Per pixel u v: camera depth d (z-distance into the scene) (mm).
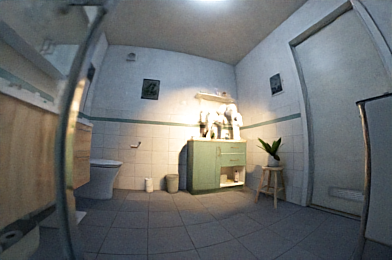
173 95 2151
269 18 1369
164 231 834
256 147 1960
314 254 435
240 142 2007
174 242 711
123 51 1952
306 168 1131
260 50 1897
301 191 1142
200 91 2155
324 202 930
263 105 1876
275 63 1618
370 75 597
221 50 2211
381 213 206
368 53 579
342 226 565
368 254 223
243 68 2375
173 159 2005
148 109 1990
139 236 725
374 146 271
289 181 1320
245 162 1992
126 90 1908
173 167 1987
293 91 1365
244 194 1704
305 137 1186
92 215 841
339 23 751
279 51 1524
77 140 791
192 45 2106
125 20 1435
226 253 603
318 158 1097
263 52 1834
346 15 664
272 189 1547
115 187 1659
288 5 1089
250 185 1982
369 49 564
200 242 724
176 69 2230
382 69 503
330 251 409
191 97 2249
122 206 1152
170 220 1013
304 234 635
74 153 746
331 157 957
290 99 1412
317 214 838
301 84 1258
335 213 755
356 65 697
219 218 1071
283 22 1368
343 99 857
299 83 1259
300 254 470
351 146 775
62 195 164
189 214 1152
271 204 1271
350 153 778
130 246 602
